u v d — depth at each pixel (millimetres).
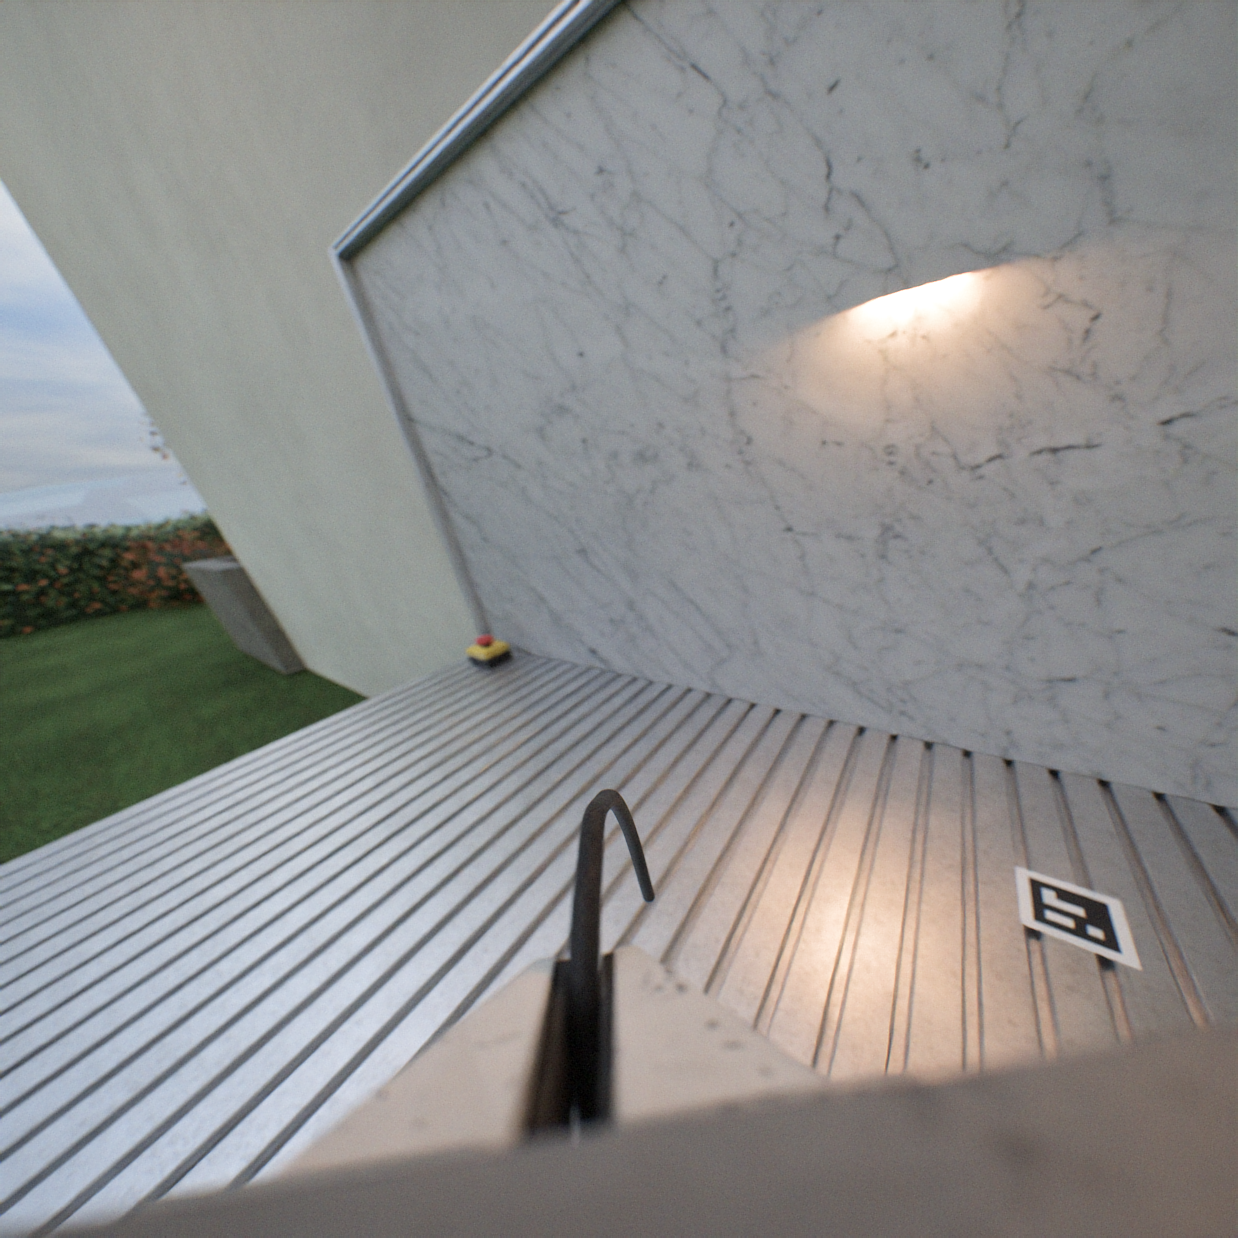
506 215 535
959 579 446
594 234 488
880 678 546
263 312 1048
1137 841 388
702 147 399
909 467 425
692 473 558
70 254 1615
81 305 1832
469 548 934
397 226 637
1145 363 316
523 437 694
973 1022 290
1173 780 424
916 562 461
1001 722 489
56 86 1097
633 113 416
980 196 322
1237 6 241
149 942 408
